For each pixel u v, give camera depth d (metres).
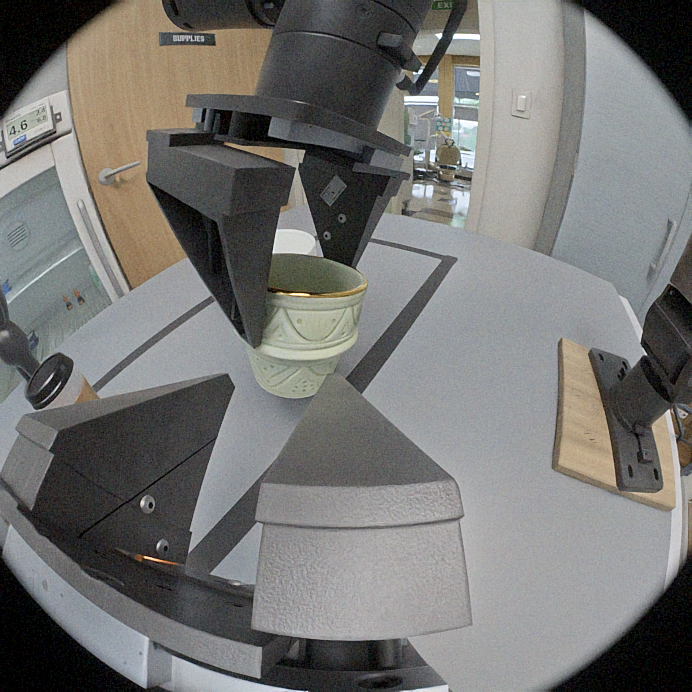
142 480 0.054
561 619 0.070
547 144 0.609
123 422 0.052
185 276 0.469
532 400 0.225
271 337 0.128
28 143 0.144
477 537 0.141
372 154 0.096
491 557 0.127
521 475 0.171
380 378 0.262
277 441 0.214
